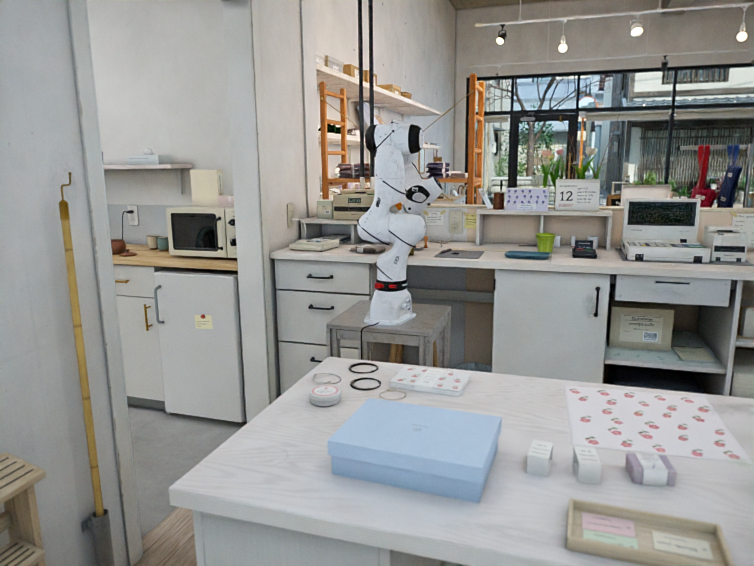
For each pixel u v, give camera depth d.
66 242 1.575
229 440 1.099
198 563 0.992
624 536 0.798
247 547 0.951
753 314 2.284
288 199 2.949
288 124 2.905
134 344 3.103
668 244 2.432
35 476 1.370
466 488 0.890
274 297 2.859
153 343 3.062
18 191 1.485
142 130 3.391
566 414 1.197
